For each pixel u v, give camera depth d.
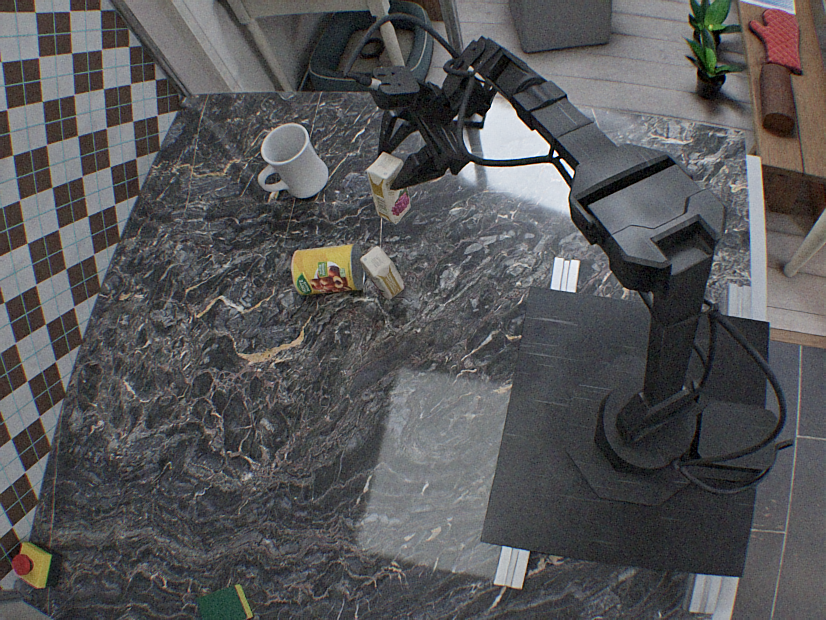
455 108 0.648
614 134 0.988
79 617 0.841
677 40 2.100
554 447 0.774
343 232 1.016
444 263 0.958
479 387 0.872
